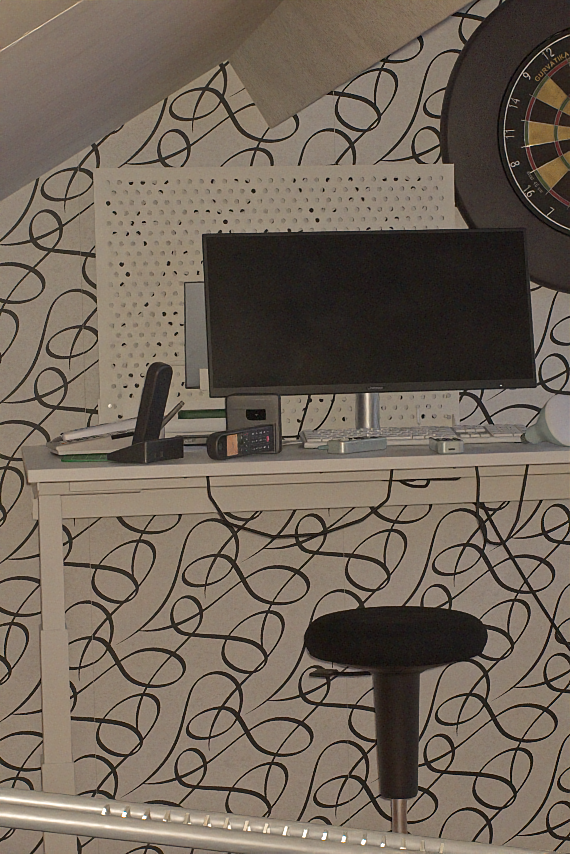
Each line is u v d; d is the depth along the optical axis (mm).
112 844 4089
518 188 4095
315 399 4038
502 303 3983
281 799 4138
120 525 4054
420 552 4153
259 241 3927
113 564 4056
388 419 4126
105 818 648
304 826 680
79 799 668
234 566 4095
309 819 4149
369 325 3937
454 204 4059
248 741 4120
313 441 3699
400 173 4038
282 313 3914
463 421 4151
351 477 3711
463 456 3474
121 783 4085
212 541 4085
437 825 4192
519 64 4080
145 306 4036
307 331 3917
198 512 3866
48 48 1793
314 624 3602
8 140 2554
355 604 4138
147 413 3491
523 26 4076
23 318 4000
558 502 4192
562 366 4176
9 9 1398
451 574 4166
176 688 4091
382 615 3617
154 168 3962
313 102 3705
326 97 4068
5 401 4004
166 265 3977
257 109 4048
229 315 3898
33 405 4013
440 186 4053
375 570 4140
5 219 3983
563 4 4086
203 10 2449
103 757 4076
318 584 4124
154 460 3445
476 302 3975
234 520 4089
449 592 4167
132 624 4069
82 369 4023
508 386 3962
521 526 4183
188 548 4078
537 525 4188
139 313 4035
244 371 3888
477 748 4196
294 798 4142
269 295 3915
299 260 3933
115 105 3229
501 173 4085
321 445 3541
